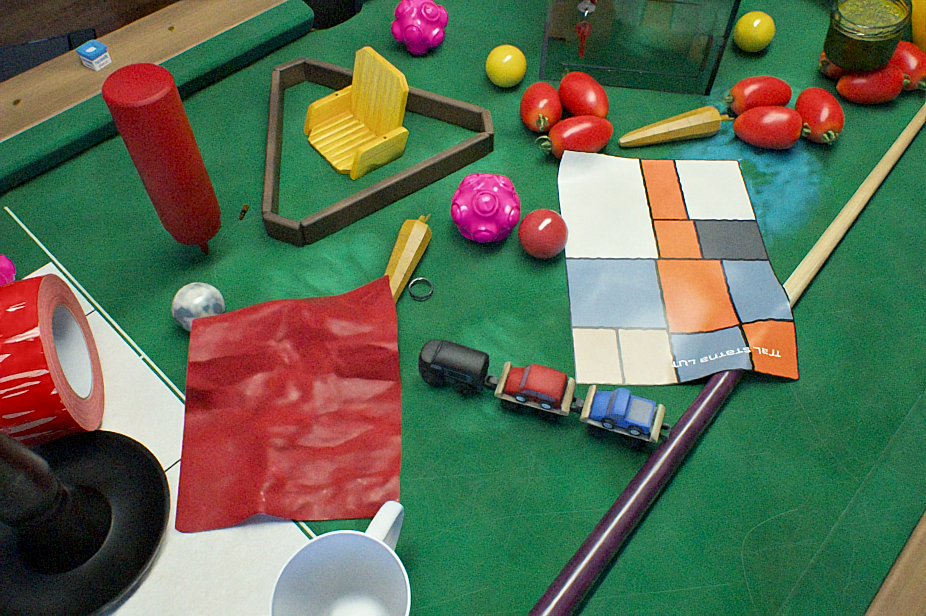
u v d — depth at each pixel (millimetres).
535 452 626
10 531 575
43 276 578
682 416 631
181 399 652
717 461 624
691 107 905
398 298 722
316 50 963
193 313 659
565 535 584
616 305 720
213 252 754
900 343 699
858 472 620
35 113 819
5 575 555
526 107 840
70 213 783
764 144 840
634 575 566
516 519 591
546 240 718
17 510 492
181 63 877
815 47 984
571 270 745
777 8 1039
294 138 860
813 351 692
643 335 699
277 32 925
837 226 765
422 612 548
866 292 735
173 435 630
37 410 545
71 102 831
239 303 716
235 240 764
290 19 935
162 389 656
